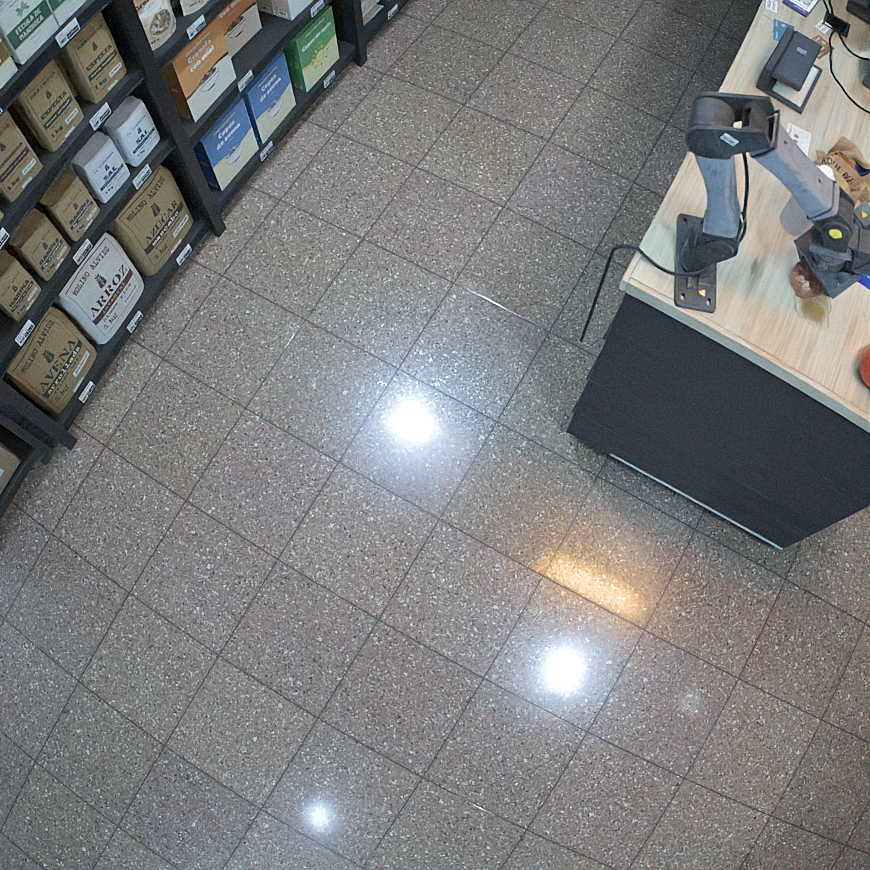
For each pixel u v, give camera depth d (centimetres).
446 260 245.7
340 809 196.6
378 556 218.3
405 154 258.5
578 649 209.6
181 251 237.4
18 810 193.2
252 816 195.7
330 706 205.7
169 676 208.0
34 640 210.5
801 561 215.1
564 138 260.2
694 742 200.3
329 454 227.3
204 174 239.3
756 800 193.7
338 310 241.0
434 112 264.2
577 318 239.2
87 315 211.6
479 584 215.6
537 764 200.0
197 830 193.9
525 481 224.2
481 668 208.6
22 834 190.7
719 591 213.4
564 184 254.2
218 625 212.6
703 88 268.6
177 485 225.0
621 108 264.7
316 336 238.5
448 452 227.1
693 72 271.2
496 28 277.6
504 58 272.3
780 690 203.7
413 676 208.1
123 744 201.5
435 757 201.1
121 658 209.4
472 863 191.3
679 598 213.1
